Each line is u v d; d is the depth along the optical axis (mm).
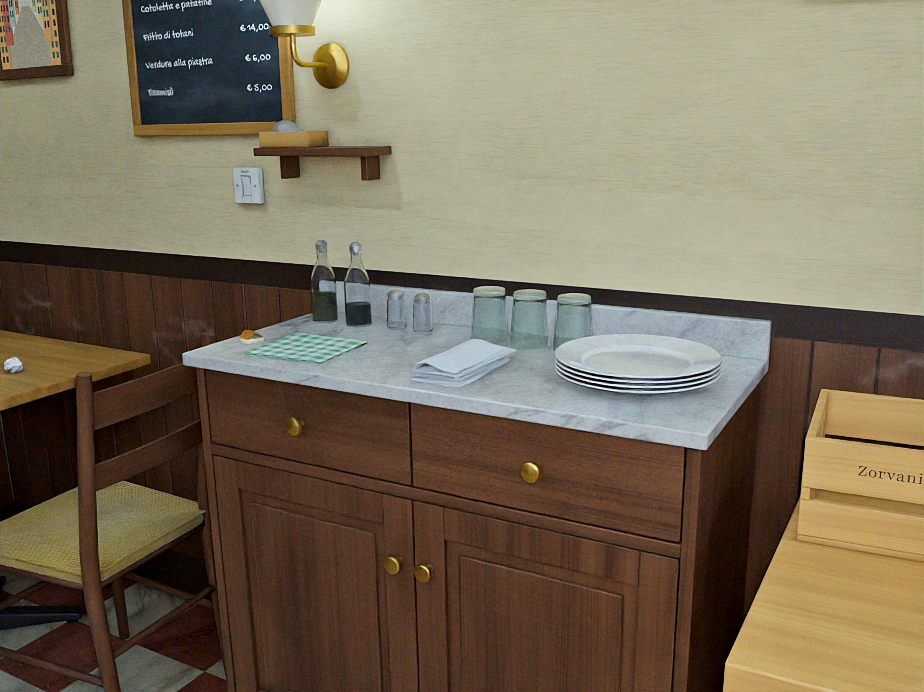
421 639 1590
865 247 1478
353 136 1928
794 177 1508
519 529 1433
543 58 1679
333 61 1887
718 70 1529
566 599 1422
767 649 963
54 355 2327
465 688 1569
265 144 1931
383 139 1892
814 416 1252
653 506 1307
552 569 1430
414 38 1803
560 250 1751
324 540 1655
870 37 1403
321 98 1946
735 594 1627
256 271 2152
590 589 1397
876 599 1056
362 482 1572
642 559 1336
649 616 1352
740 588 1667
